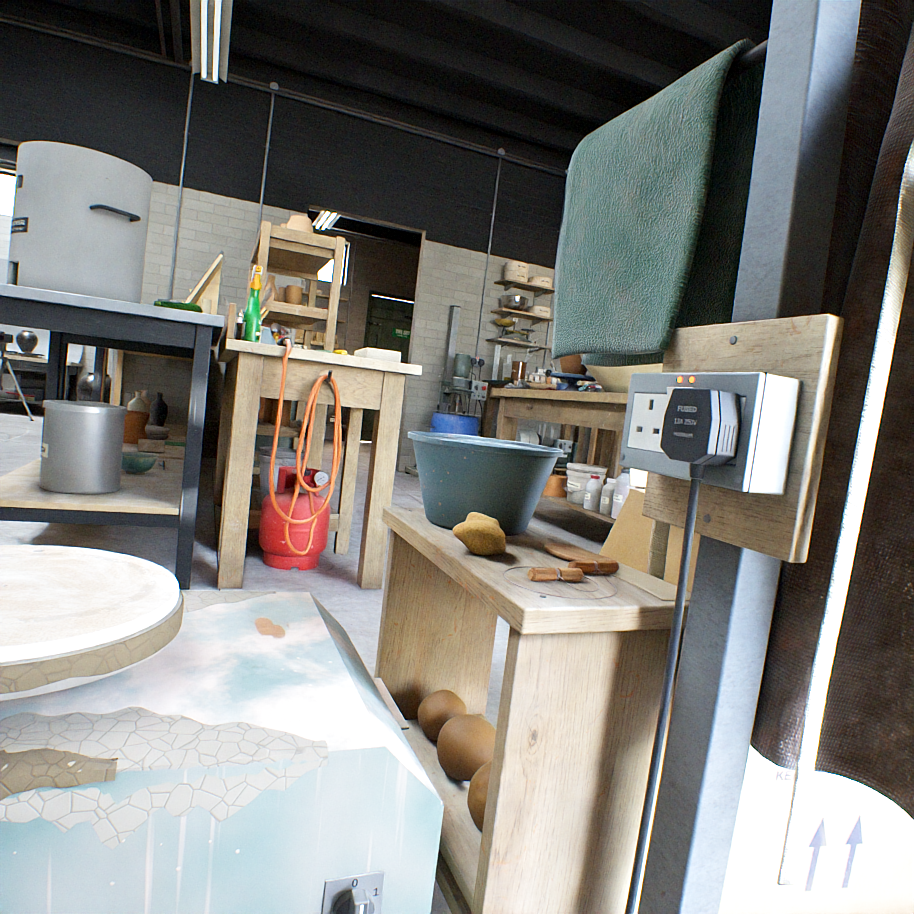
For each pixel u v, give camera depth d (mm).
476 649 996
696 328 552
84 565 645
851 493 423
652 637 611
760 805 743
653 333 601
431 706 891
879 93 549
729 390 454
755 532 475
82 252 1637
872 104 549
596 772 604
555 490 3455
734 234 614
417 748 875
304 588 1962
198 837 452
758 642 527
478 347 5644
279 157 4835
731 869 745
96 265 1663
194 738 474
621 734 610
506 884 579
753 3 3418
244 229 4801
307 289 8008
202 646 642
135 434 3216
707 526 521
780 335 468
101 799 424
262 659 630
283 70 4770
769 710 532
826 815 765
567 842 601
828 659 434
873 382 419
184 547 1796
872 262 516
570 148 5315
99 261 1667
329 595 1925
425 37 4138
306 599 829
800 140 485
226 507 1839
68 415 1780
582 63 4252
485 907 574
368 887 508
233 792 458
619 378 2849
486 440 985
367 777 498
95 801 422
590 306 715
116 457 1891
